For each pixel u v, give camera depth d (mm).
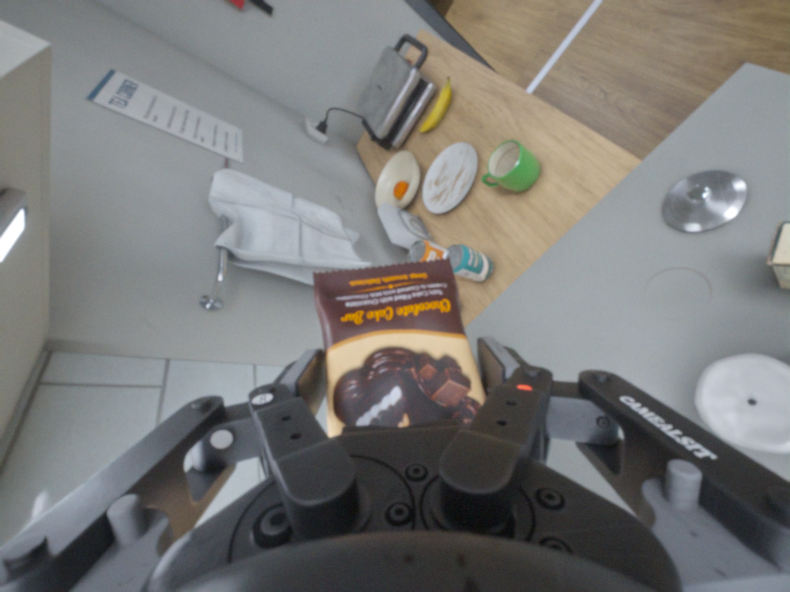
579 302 429
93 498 64
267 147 967
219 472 97
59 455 286
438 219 925
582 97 1444
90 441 305
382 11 1213
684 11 1188
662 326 355
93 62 743
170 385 377
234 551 52
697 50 1135
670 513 60
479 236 794
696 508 60
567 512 54
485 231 782
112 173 547
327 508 50
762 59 996
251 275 572
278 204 639
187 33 1095
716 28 1103
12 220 172
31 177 208
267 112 1167
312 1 1134
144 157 622
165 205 568
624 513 54
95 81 698
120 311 401
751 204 318
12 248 205
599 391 90
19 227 181
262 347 485
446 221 897
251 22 1125
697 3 1160
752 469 59
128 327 394
